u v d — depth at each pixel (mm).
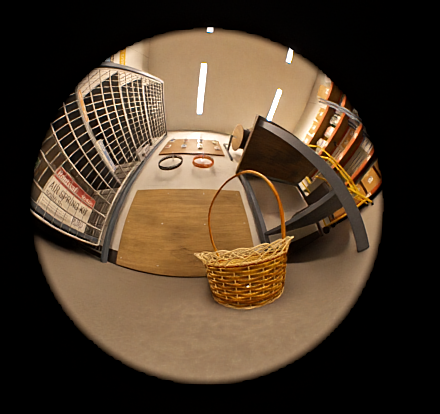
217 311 110
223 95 1056
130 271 316
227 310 109
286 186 963
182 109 1306
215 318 88
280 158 663
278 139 503
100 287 76
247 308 100
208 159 938
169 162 900
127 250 398
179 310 110
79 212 206
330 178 116
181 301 150
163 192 655
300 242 547
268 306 87
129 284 172
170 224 533
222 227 561
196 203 635
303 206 816
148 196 621
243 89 872
